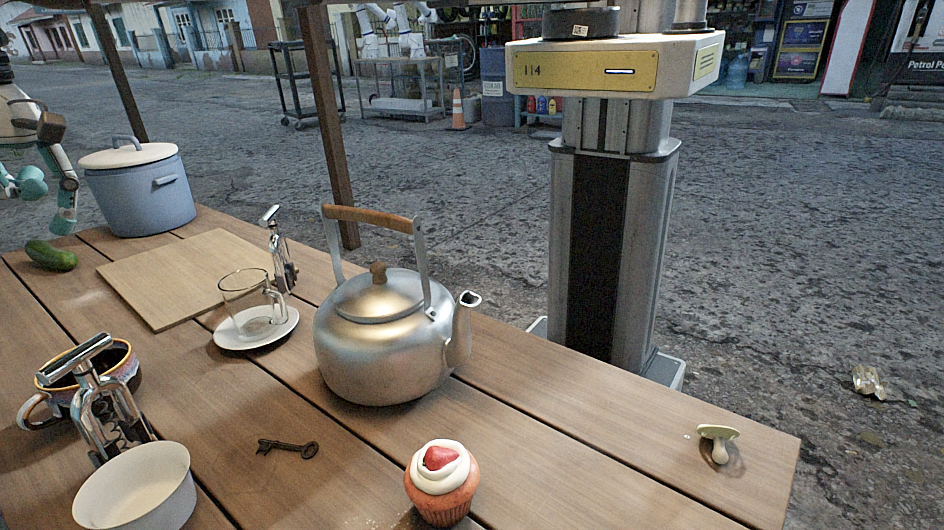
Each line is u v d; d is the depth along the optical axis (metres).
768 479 0.498
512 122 5.727
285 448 0.565
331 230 0.637
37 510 0.510
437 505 0.441
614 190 1.115
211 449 0.573
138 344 0.777
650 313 1.282
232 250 1.071
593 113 1.085
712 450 0.534
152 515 0.450
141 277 0.973
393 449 0.559
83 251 1.133
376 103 6.569
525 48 0.858
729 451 0.532
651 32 0.955
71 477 0.547
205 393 0.663
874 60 5.287
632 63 0.762
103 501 0.485
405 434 0.578
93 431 0.509
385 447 0.562
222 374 0.698
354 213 0.593
